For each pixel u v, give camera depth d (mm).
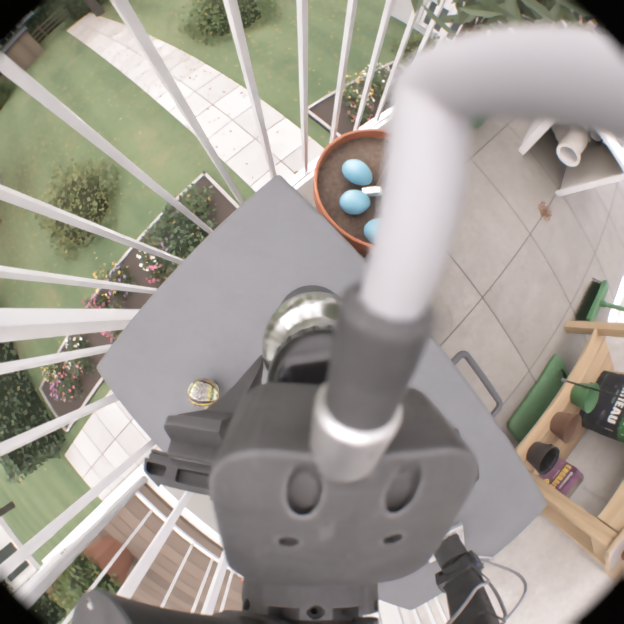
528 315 949
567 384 734
